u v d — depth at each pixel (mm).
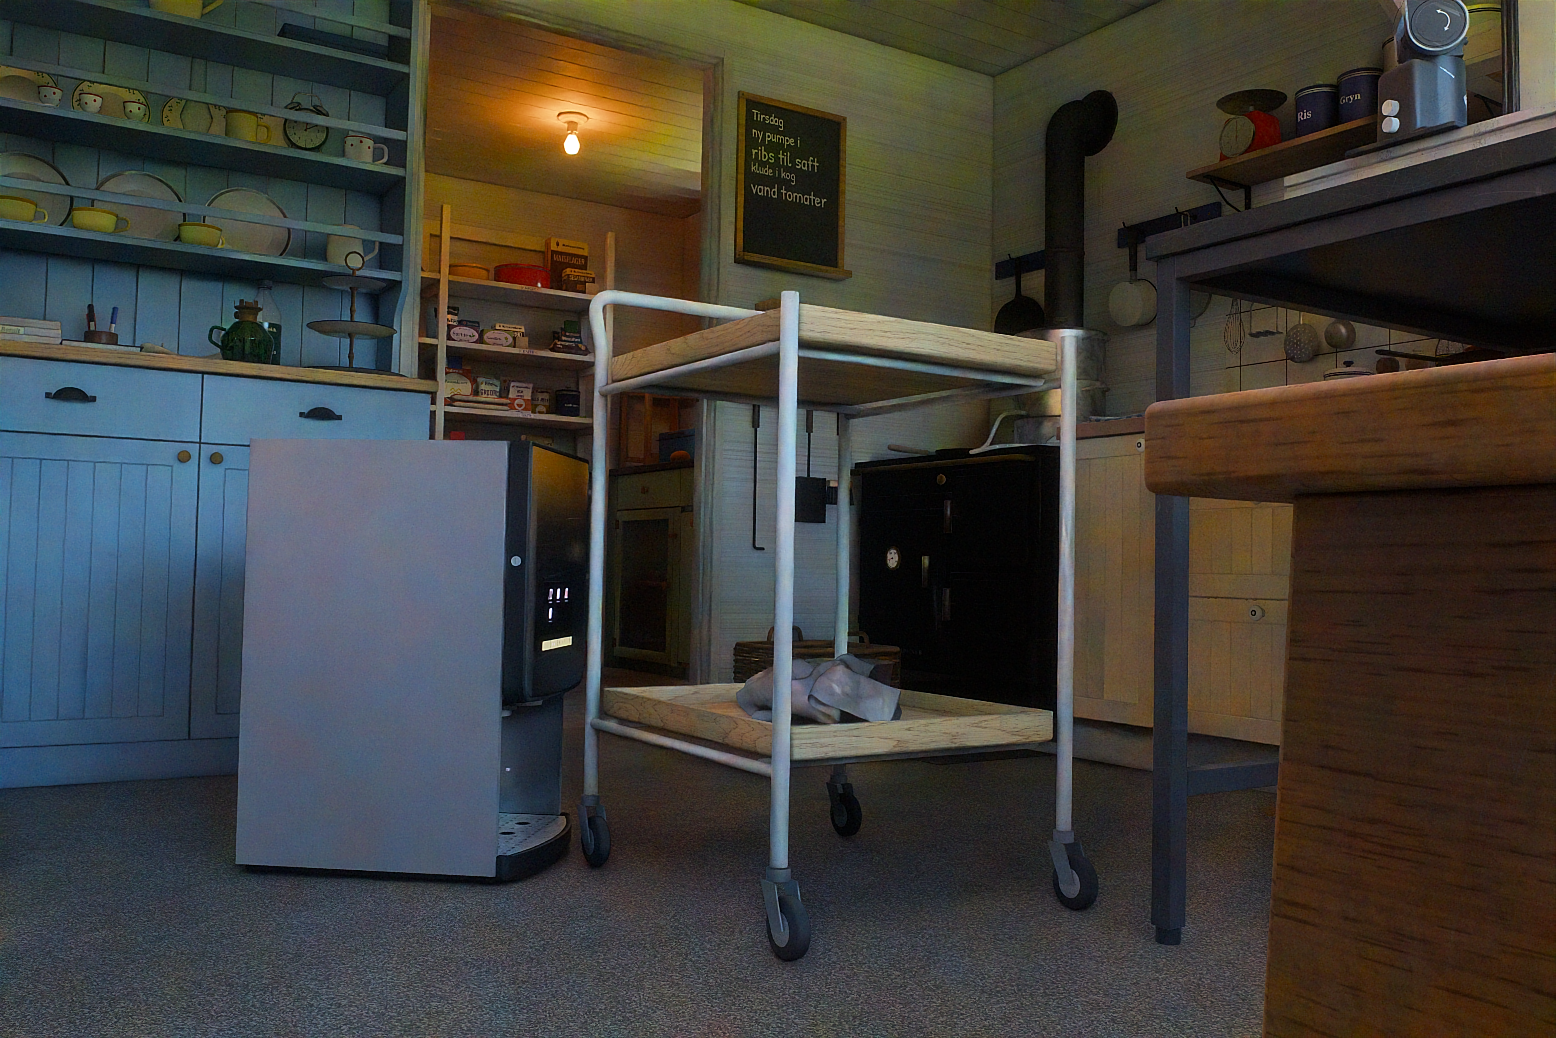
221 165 3101
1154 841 1631
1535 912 220
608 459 5843
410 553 1864
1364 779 248
